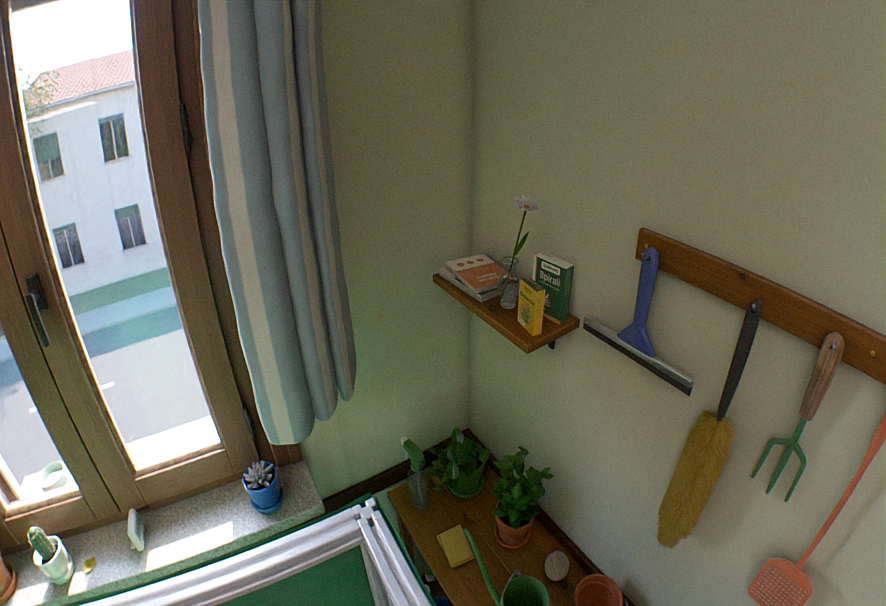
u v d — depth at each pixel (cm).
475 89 95.3
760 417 49.2
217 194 48.7
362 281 96.5
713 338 55.4
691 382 56.4
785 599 41.8
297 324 59.6
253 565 36.5
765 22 37.4
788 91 37.5
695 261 54.7
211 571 35.0
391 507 128.6
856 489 35.1
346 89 79.6
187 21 57.9
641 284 61.1
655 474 69.7
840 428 37.5
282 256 55.2
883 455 31.7
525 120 83.1
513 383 107.8
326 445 105.4
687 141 52.9
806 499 42.3
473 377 126.4
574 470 91.6
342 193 86.8
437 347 116.8
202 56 42.7
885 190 29.2
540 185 83.8
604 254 72.7
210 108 45.0
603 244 72.4
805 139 37.1
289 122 48.3
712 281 52.7
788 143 39.4
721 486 56.5
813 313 39.2
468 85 95.3
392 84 84.8
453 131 97.3
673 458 65.4
